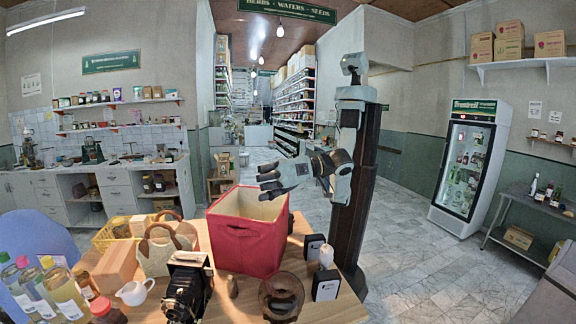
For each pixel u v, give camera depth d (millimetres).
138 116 2062
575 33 633
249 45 4568
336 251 1300
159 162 1853
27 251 396
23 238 401
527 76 1263
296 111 5600
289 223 902
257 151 7135
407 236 2038
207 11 2624
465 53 1983
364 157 1050
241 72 9207
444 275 1377
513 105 1491
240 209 898
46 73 1567
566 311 353
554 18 783
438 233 2030
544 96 1119
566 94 885
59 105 1651
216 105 4170
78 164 1722
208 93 3225
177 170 1915
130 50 1868
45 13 1314
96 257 629
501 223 1637
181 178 2041
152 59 1990
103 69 1826
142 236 781
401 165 3486
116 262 523
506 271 1206
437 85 2552
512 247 1262
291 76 5578
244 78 9330
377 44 2685
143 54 1940
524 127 1394
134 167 1734
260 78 8474
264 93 9698
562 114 959
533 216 1288
